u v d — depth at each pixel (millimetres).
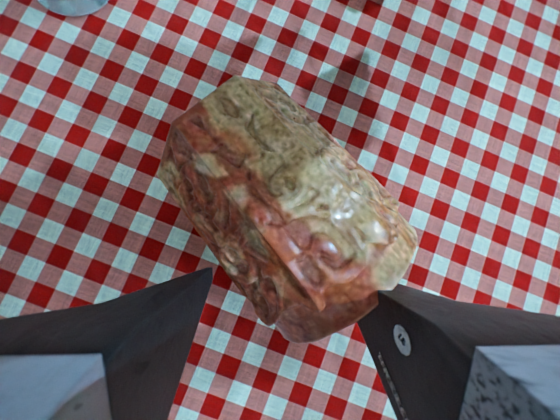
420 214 150
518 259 153
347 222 67
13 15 141
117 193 137
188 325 65
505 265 152
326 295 65
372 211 68
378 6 161
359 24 158
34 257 131
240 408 132
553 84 166
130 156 140
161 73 145
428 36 162
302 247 66
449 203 152
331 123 151
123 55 144
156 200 139
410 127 155
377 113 154
